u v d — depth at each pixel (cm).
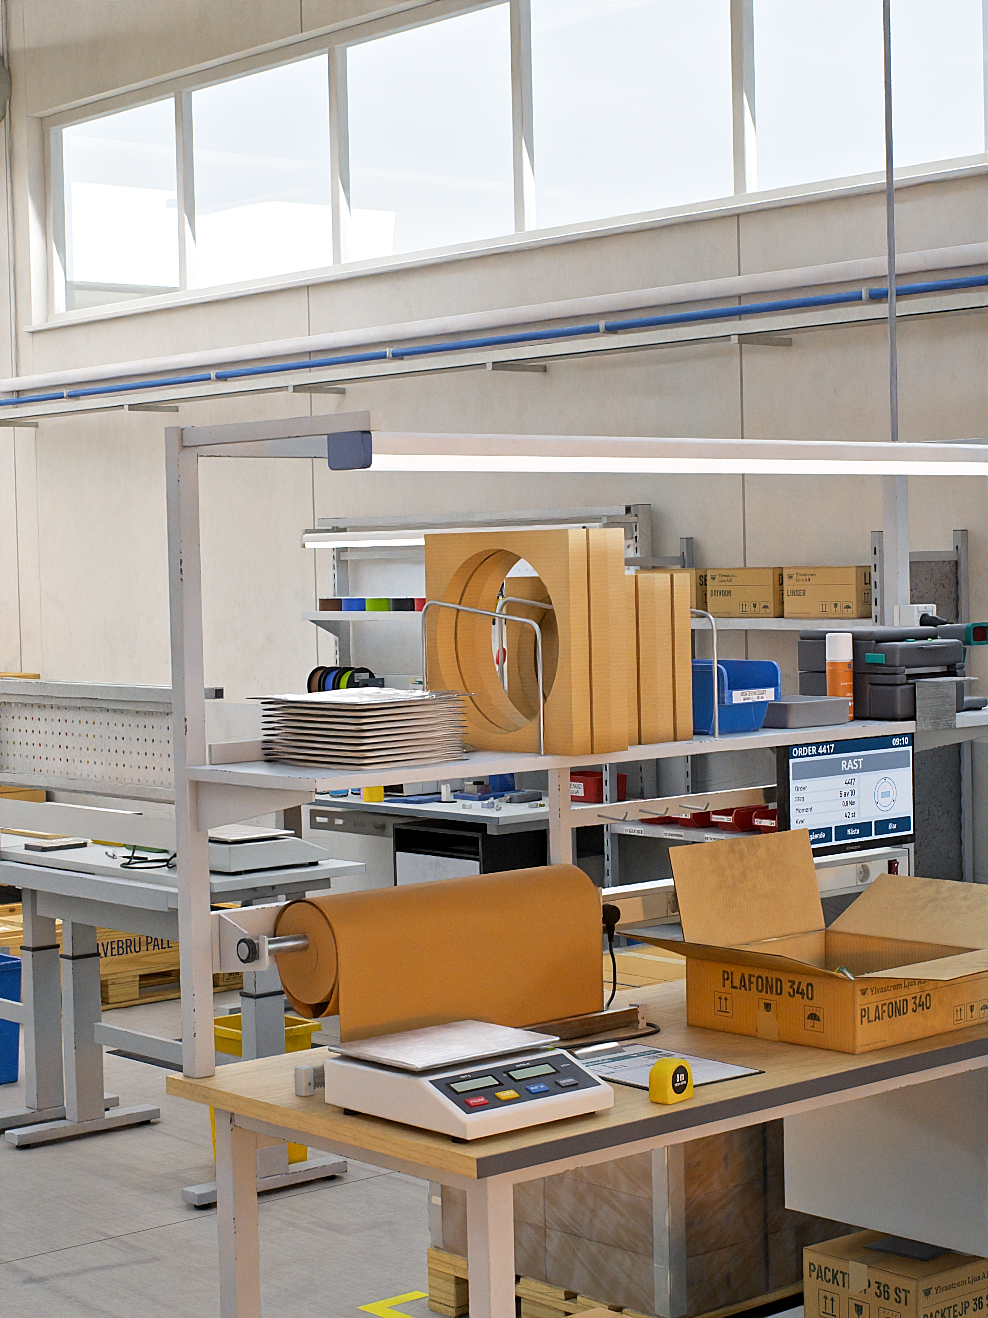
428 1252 566.4
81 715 696.0
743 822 772.5
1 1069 823.5
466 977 416.3
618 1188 518.1
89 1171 703.4
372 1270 599.1
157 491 1082.4
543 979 428.0
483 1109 354.9
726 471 415.4
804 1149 478.2
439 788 878.0
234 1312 403.9
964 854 744.2
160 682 1087.5
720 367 819.9
